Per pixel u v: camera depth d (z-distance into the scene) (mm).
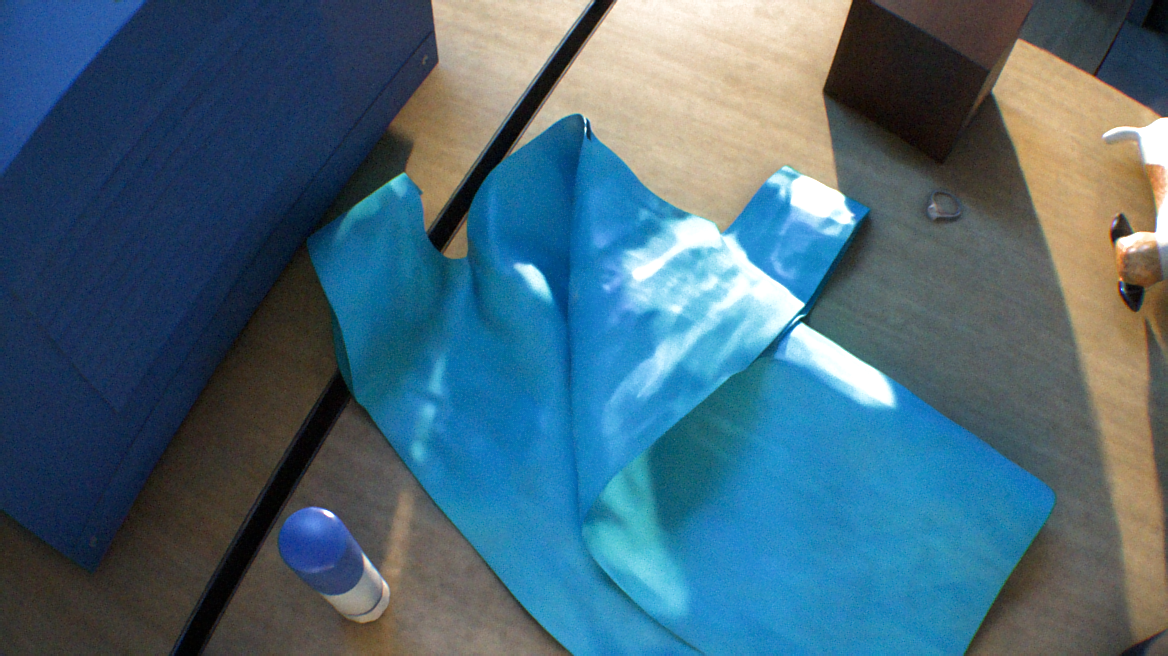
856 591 396
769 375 429
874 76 513
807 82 552
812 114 541
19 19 285
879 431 410
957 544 398
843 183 519
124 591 396
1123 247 471
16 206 262
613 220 426
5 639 373
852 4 483
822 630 392
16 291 277
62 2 286
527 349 430
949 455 406
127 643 384
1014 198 522
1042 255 505
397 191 422
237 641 391
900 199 516
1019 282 495
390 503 425
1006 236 509
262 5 351
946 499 401
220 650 388
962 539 398
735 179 516
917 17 470
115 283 334
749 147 527
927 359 471
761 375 430
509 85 540
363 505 424
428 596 407
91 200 304
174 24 305
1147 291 499
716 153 523
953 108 491
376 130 500
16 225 266
